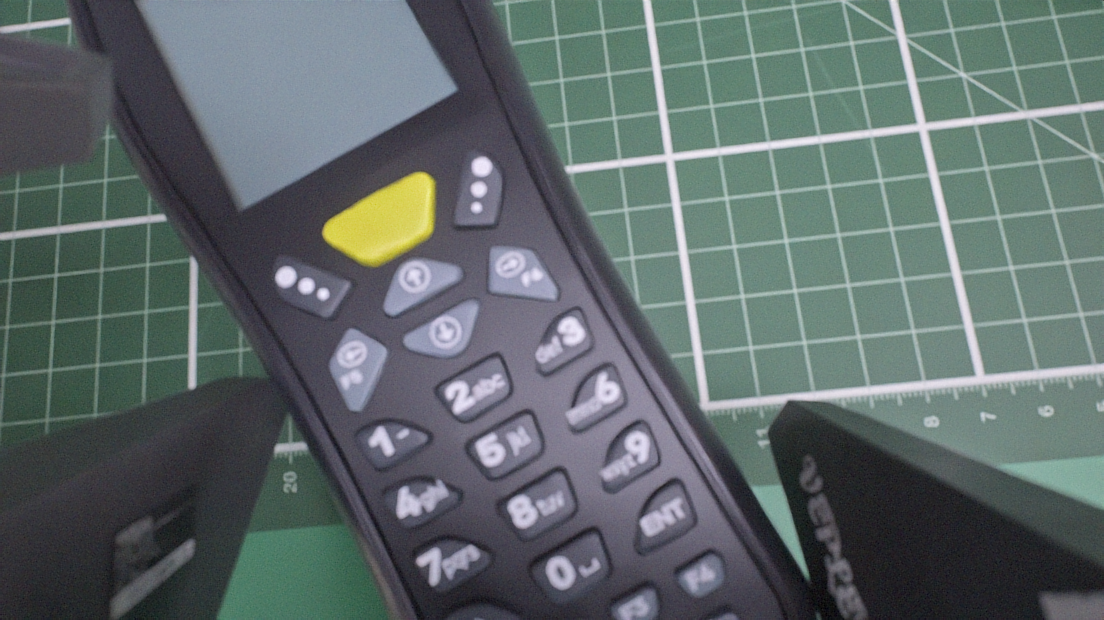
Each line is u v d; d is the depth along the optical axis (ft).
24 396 0.406
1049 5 0.405
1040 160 0.387
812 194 0.393
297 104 0.316
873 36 0.410
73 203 0.429
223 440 0.251
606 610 0.261
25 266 0.423
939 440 0.360
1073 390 0.360
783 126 0.403
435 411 0.279
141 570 0.196
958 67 0.402
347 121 0.313
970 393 0.364
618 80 0.418
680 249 0.393
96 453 0.184
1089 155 0.385
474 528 0.269
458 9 0.311
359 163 0.301
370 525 0.269
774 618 0.257
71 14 0.320
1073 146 0.387
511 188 0.294
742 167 0.400
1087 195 0.381
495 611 0.259
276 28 0.324
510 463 0.268
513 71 0.306
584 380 0.273
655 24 0.423
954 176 0.389
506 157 0.296
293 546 0.385
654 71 0.417
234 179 0.312
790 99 0.406
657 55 0.419
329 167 0.302
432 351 0.278
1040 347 0.366
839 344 0.375
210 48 0.324
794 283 0.383
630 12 0.426
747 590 0.259
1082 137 0.388
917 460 0.218
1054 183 0.384
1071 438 0.356
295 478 0.383
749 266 0.387
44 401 0.404
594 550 0.261
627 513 0.267
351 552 0.382
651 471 0.269
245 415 0.270
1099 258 0.373
